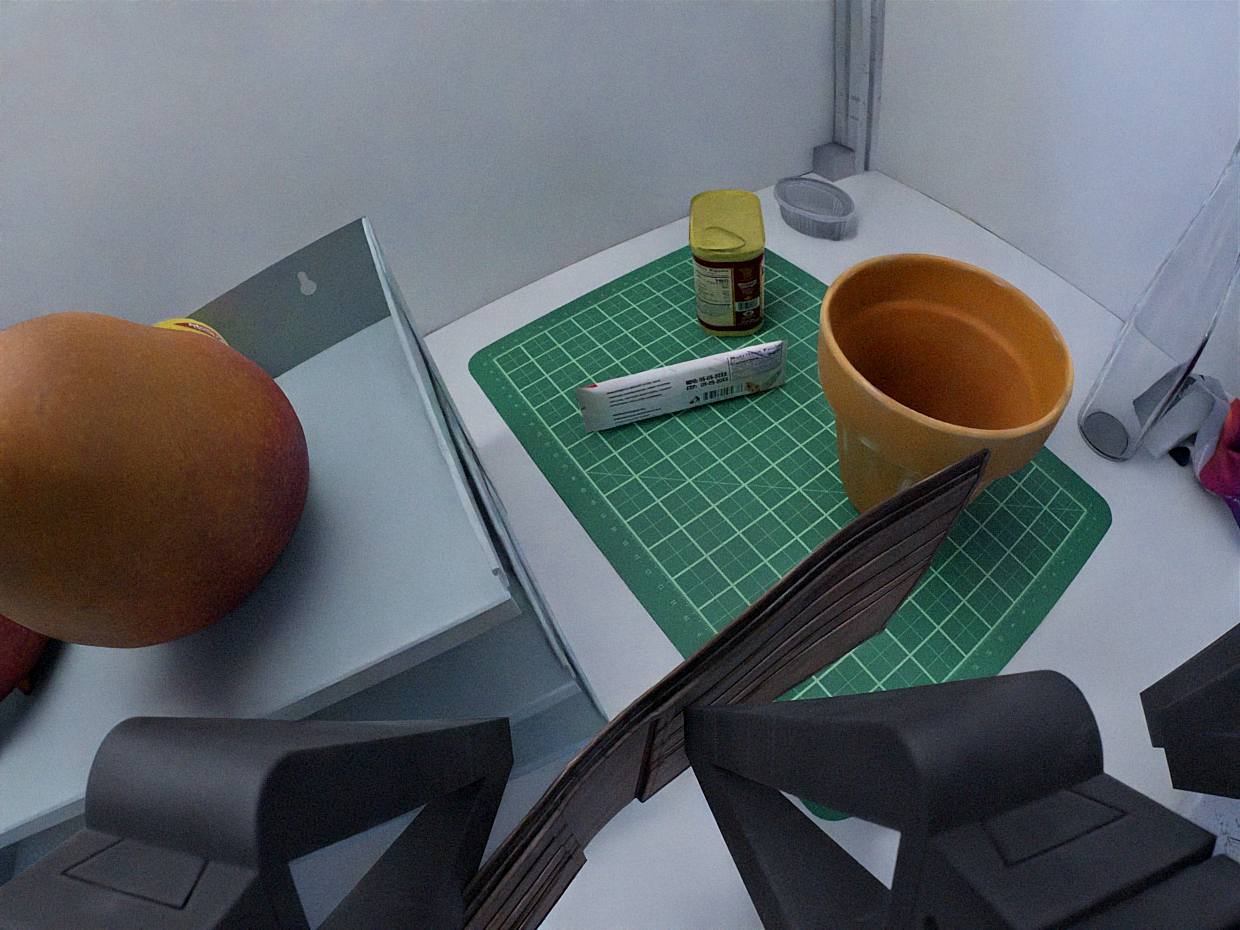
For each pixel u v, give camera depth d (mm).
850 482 340
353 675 153
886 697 58
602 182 524
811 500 369
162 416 117
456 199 462
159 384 119
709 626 329
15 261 267
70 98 232
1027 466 355
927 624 306
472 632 163
